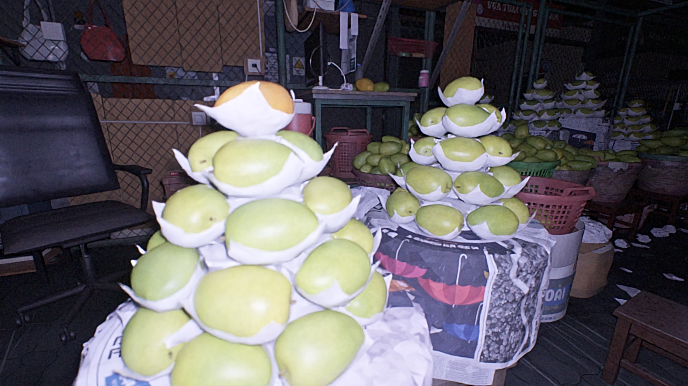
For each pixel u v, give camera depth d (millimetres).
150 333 354
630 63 3649
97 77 1824
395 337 443
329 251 383
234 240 330
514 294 666
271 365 346
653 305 1075
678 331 945
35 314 1458
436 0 2266
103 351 411
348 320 385
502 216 714
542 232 789
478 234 731
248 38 2070
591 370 1160
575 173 2068
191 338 352
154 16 1846
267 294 320
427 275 690
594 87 2856
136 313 389
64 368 1151
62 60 1791
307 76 2165
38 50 1719
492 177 728
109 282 1579
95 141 1601
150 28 1860
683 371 1158
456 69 2891
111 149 1937
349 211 426
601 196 2359
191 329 370
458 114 730
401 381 370
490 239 731
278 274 350
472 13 2807
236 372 317
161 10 1858
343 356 348
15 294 1617
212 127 2115
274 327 304
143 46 1869
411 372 384
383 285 479
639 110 3177
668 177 2611
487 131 750
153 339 351
